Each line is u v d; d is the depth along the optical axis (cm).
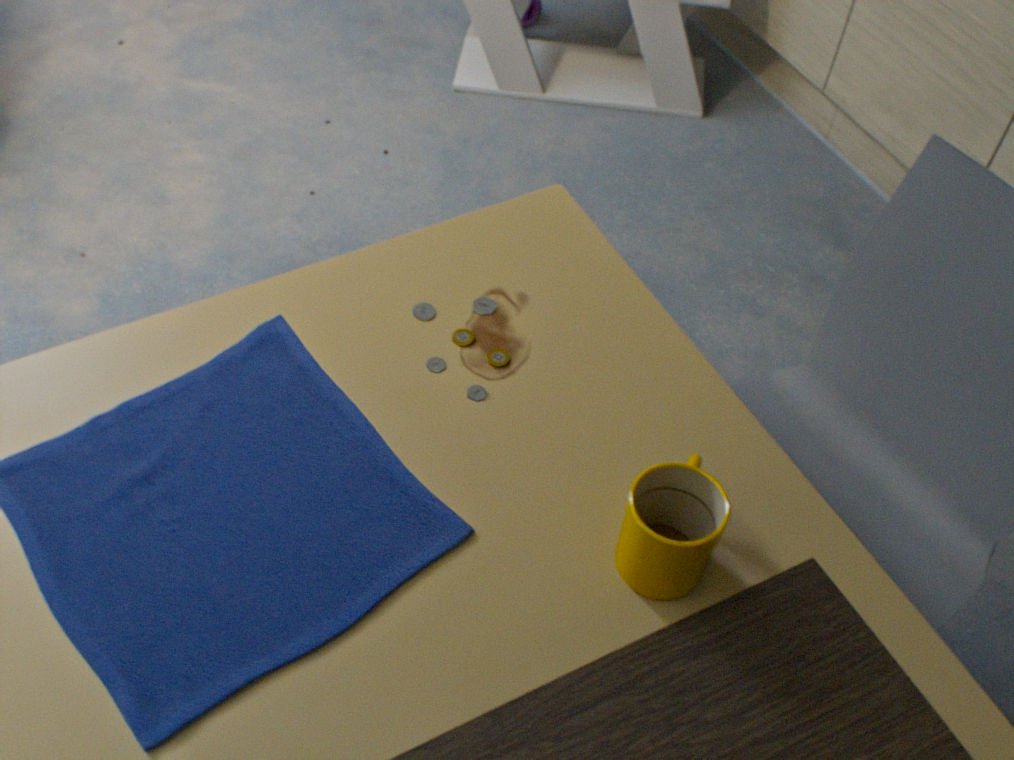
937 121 196.5
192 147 229.7
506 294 105.0
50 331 197.9
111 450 92.1
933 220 114.1
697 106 237.1
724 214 221.4
